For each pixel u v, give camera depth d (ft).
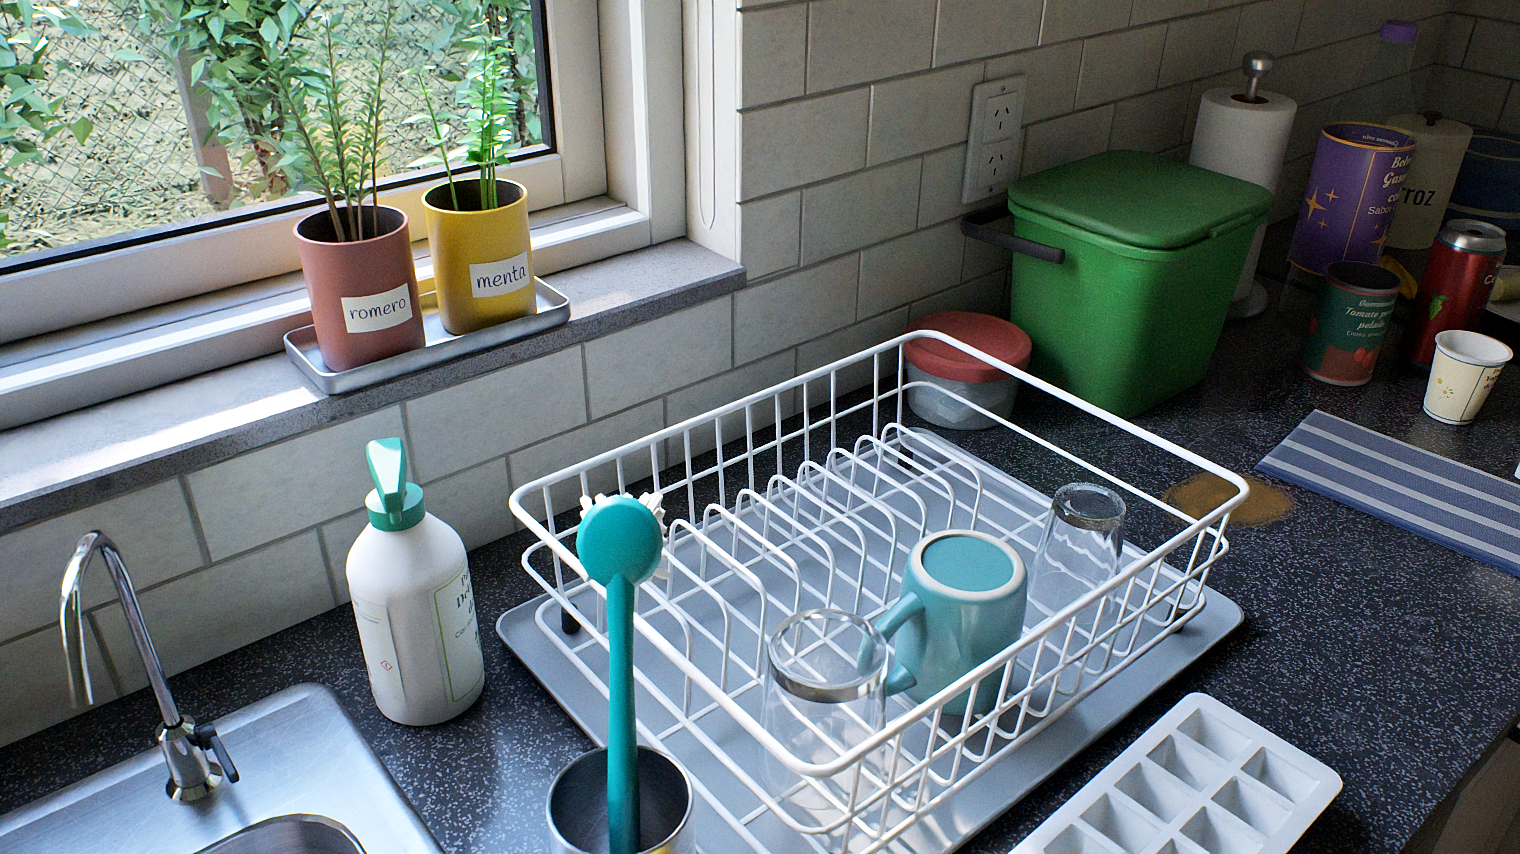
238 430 2.409
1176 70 4.241
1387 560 3.038
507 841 2.222
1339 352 3.820
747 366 3.405
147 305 2.663
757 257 3.239
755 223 3.180
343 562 2.764
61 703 2.443
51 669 2.397
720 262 3.201
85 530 2.324
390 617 2.301
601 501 1.946
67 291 2.538
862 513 3.170
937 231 3.719
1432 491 3.310
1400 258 4.855
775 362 3.474
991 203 3.844
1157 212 3.403
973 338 3.594
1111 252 3.356
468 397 2.801
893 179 3.475
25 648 2.342
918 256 3.709
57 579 2.327
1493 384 3.582
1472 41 5.609
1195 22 4.191
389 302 2.520
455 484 2.884
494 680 2.601
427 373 2.649
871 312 3.672
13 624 2.306
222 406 2.479
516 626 2.735
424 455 2.787
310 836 2.280
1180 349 3.635
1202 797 2.210
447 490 2.876
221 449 2.399
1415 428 3.634
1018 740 2.346
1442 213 4.902
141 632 2.088
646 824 2.062
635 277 3.103
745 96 2.970
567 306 2.821
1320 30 4.836
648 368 3.147
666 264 3.183
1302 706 2.569
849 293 3.561
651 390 3.189
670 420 3.286
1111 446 3.511
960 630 2.284
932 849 2.211
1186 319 3.559
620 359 3.068
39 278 2.491
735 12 2.867
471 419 2.834
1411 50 5.518
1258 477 3.375
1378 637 2.773
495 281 2.678
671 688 2.575
